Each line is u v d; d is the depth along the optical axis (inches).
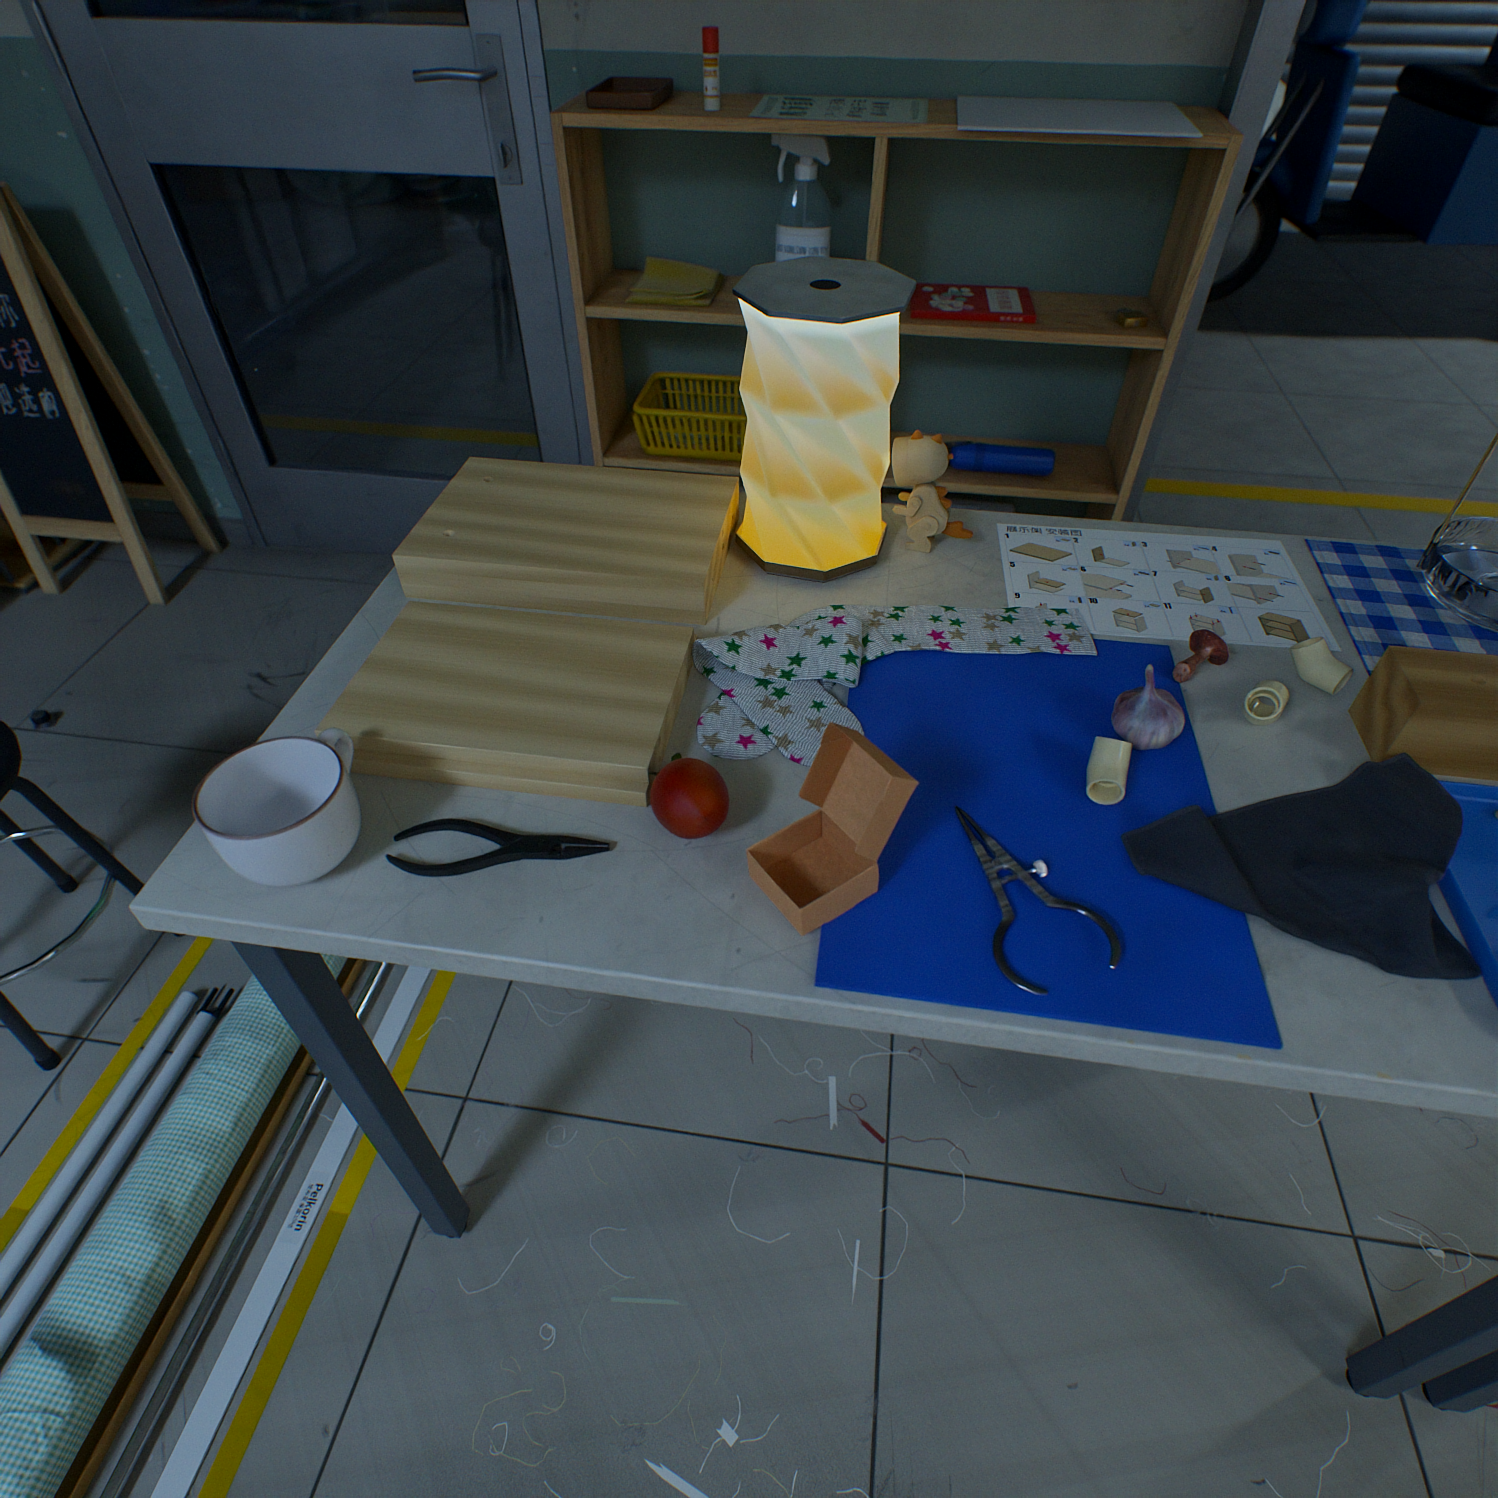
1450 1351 35.95
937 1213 47.34
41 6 63.15
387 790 27.93
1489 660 28.12
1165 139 51.78
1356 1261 45.70
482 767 27.76
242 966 57.89
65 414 75.67
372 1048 34.73
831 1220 47.08
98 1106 51.34
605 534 34.99
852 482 33.80
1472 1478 39.60
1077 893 24.96
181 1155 45.37
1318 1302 44.40
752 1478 39.59
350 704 28.88
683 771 25.28
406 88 63.24
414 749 27.88
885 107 56.58
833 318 28.86
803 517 34.72
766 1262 45.67
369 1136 37.84
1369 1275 45.26
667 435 71.11
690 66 59.86
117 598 86.72
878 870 25.52
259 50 63.01
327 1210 47.41
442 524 35.51
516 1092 51.98
